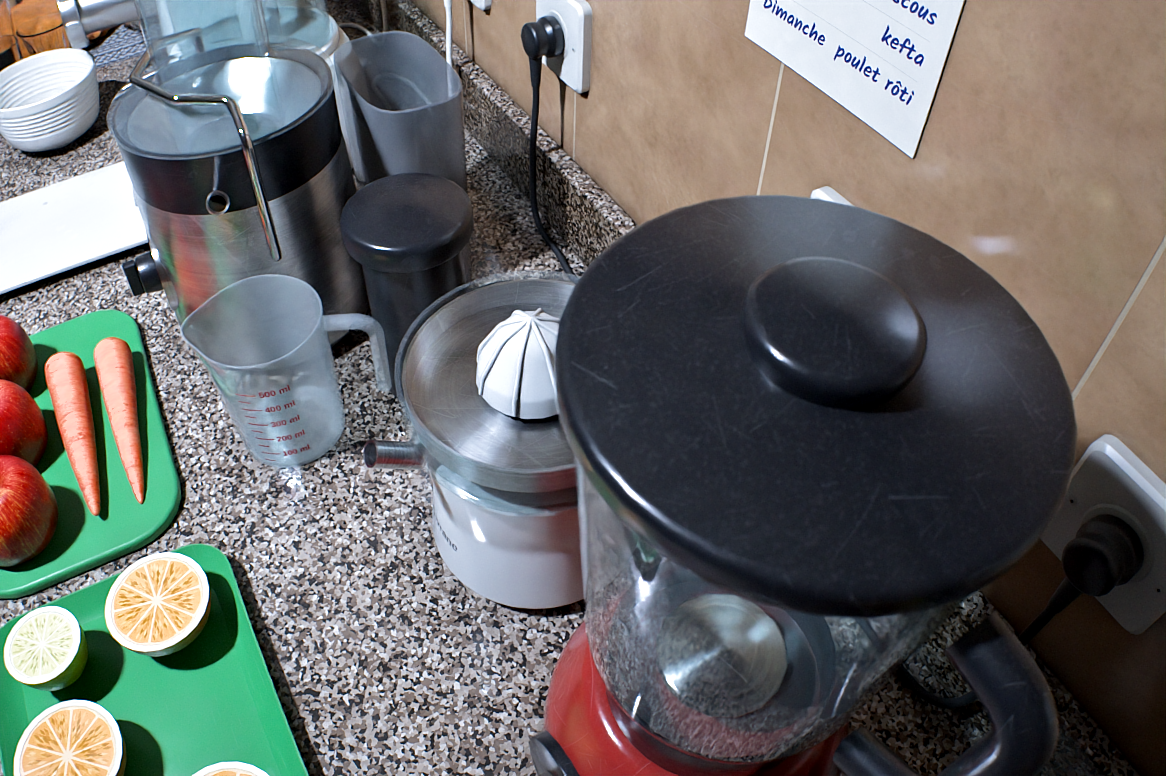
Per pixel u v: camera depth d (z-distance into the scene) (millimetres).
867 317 217
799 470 200
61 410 619
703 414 210
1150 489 358
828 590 181
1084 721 443
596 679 388
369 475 640
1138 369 354
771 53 496
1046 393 221
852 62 441
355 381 703
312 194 613
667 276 245
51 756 442
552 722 410
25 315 742
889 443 206
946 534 190
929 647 538
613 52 659
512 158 871
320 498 624
